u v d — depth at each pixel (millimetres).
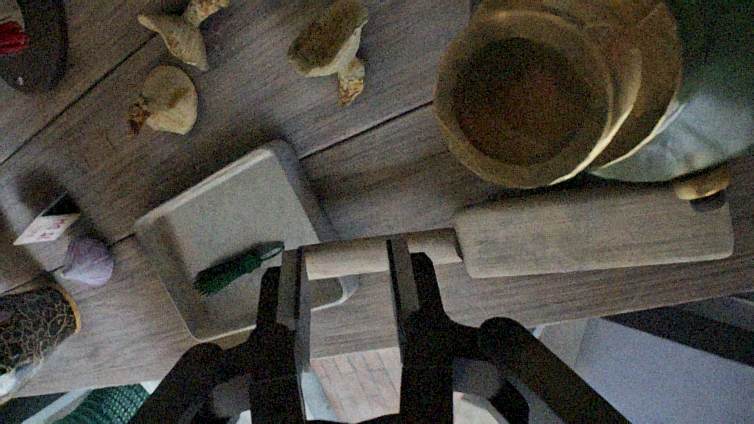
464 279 421
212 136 511
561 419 134
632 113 136
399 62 392
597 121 108
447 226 414
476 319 427
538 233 332
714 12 165
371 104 414
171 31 437
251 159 487
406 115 403
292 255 203
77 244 641
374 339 488
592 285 369
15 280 826
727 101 186
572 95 126
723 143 207
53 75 592
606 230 310
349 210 457
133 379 734
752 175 298
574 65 107
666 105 131
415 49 382
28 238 682
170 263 595
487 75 134
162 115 502
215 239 551
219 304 581
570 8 113
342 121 433
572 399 138
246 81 469
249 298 553
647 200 293
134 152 578
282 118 462
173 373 165
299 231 489
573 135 114
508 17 110
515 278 398
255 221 513
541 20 107
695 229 284
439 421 133
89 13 545
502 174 122
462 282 423
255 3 439
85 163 631
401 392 142
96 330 743
